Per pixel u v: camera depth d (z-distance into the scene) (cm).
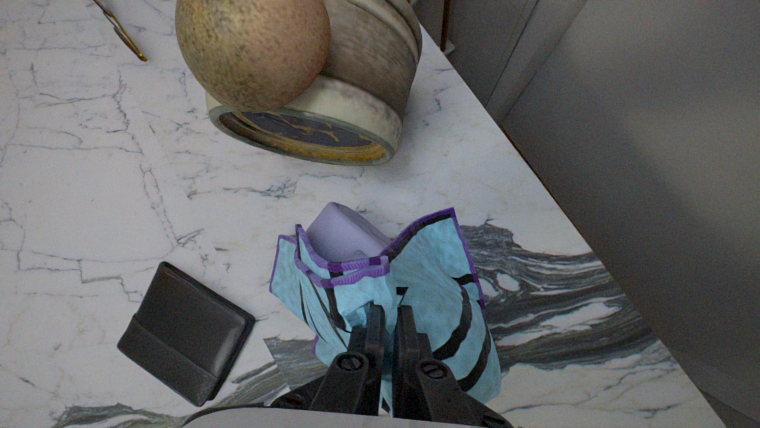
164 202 30.2
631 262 88.3
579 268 24.0
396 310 12.8
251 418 6.4
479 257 25.2
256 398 27.1
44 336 31.0
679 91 48.0
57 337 30.7
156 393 28.6
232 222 28.9
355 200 27.3
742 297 60.1
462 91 26.7
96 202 31.4
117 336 29.7
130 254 30.3
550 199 24.8
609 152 70.2
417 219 23.9
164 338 27.3
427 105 27.0
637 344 23.0
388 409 24.0
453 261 25.2
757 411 66.5
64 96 33.2
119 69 32.4
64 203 32.0
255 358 27.4
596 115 67.1
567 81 69.1
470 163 26.0
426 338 12.6
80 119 32.6
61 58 33.7
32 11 35.0
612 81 58.2
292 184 28.3
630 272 91.9
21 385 30.9
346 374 9.1
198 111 30.5
